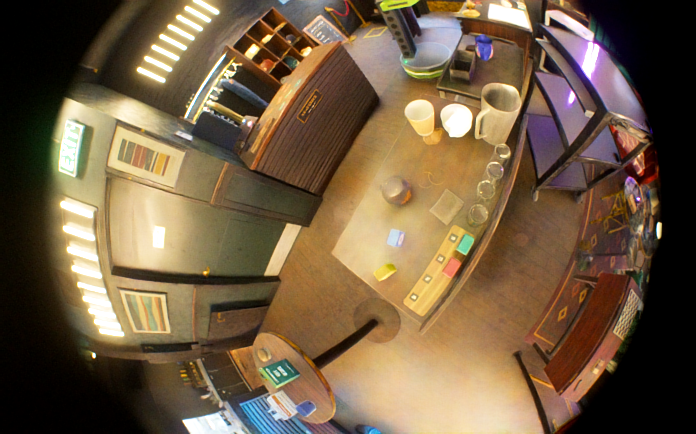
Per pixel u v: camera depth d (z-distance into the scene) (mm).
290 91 1229
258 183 1326
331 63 1236
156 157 615
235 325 1663
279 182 1472
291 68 2292
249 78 2116
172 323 975
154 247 813
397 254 568
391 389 1094
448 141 548
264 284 1878
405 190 542
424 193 564
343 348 879
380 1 821
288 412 390
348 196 1824
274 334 597
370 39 2361
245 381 2200
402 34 1161
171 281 944
